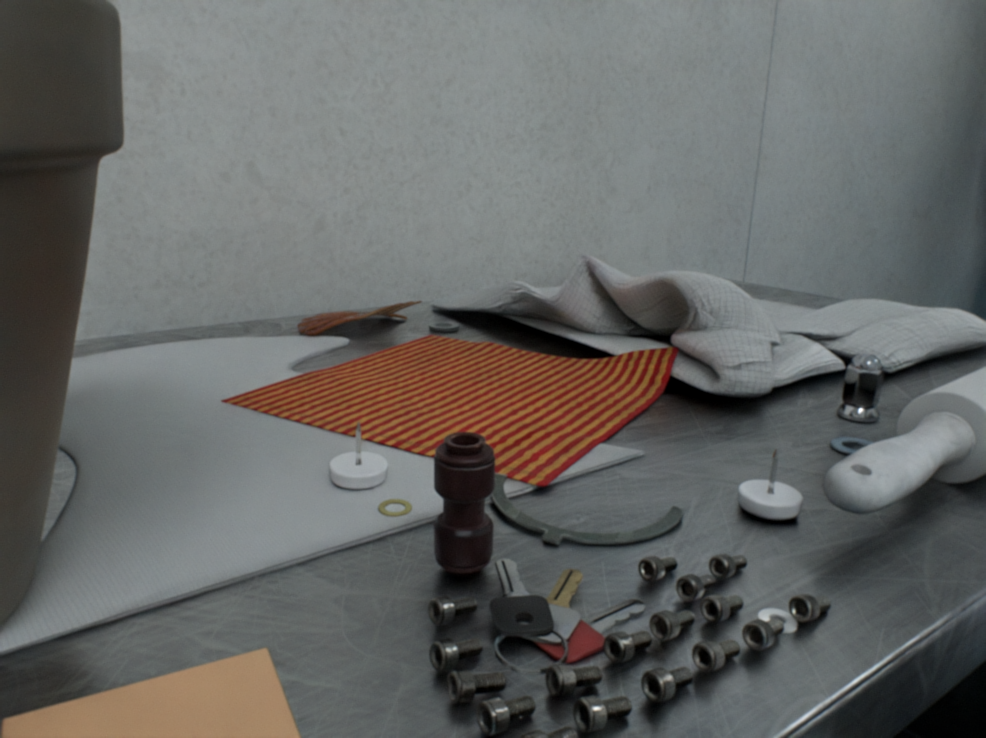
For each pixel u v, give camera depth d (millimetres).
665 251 1162
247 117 753
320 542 335
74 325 267
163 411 494
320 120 797
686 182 1152
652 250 1145
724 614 283
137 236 721
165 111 708
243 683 235
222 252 771
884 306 686
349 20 789
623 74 1026
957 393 406
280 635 275
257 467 412
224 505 368
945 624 296
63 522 350
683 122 1116
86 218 252
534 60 936
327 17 775
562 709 242
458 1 856
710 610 289
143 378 563
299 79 774
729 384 526
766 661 267
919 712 302
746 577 320
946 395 410
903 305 697
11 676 251
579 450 442
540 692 249
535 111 956
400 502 372
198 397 523
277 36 751
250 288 797
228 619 283
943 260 1718
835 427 501
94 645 267
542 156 979
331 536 340
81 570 310
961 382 430
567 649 263
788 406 541
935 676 303
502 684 246
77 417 480
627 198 1087
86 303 709
